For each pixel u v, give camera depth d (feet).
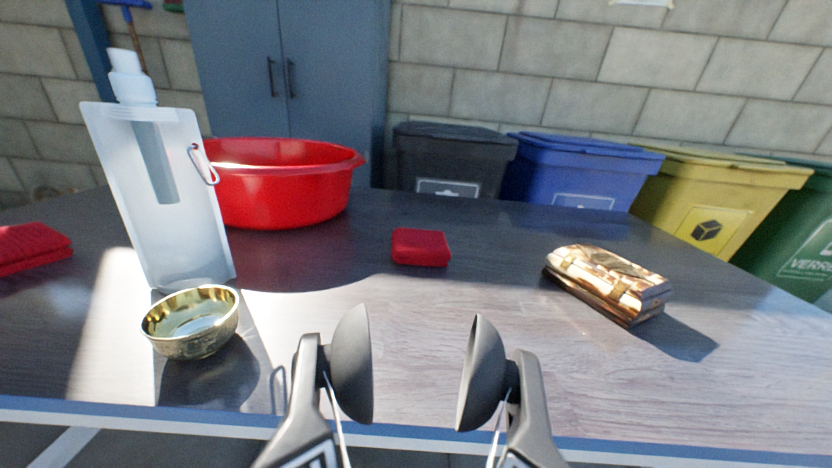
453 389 0.905
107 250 1.442
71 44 4.718
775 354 1.192
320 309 1.188
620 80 4.639
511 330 1.178
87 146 5.483
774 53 4.396
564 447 0.829
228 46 3.387
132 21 4.239
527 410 0.248
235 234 1.726
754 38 4.322
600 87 4.695
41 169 5.733
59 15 4.542
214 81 3.563
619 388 0.966
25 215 1.702
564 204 3.617
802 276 4.002
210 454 2.685
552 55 4.522
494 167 3.421
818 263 3.884
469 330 1.155
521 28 4.381
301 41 3.335
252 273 1.376
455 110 4.939
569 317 1.291
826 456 0.825
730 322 1.369
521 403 0.268
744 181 3.322
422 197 2.788
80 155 5.569
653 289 1.232
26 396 0.768
